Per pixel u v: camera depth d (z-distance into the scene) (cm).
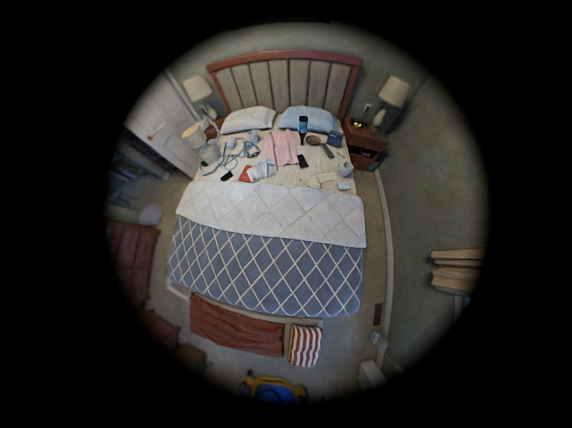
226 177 74.8
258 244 59.7
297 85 77.3
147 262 91.5
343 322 91.3
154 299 83.9
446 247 48.8
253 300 49.3
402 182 101.6
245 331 53.0
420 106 59.8
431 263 58.7
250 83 73.8
